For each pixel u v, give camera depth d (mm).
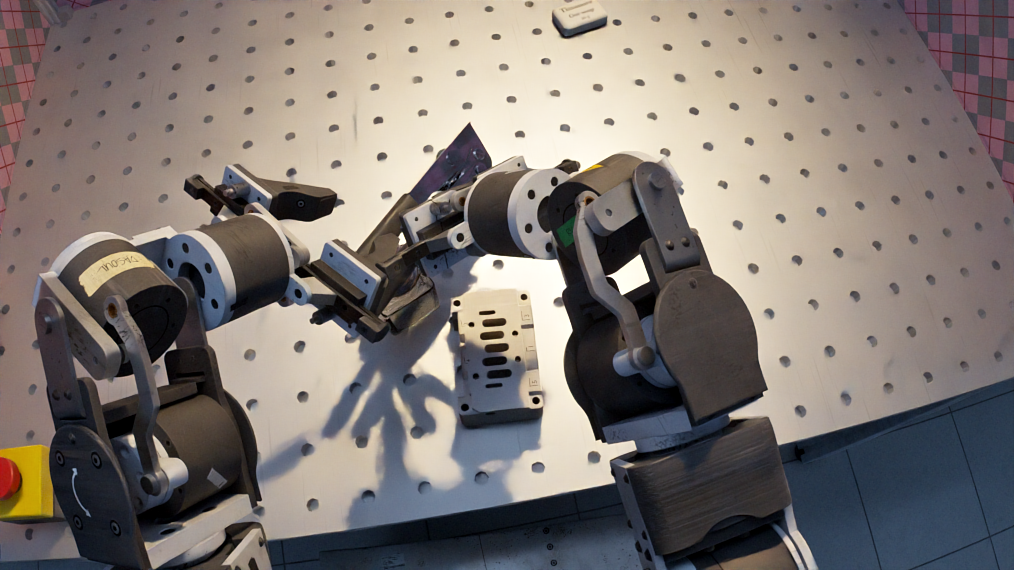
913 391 610
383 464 591
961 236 682
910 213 694
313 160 725
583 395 372
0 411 606
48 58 812
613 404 357
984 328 636
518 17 811
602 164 355
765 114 748
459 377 624
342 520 570
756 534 325
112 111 765
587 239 319
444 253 436
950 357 624
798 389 614
